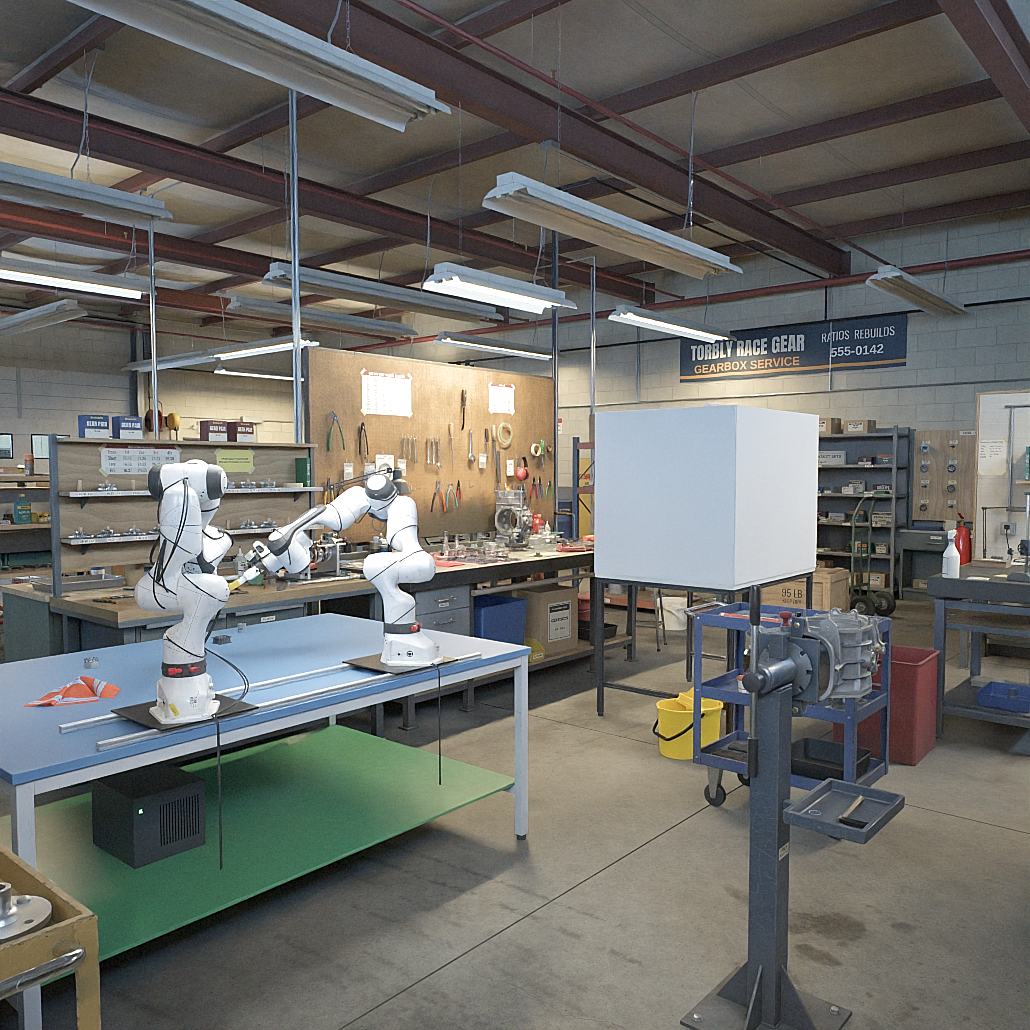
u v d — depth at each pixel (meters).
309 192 7.979
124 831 2.777
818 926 2.837
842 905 2.974
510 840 3.497
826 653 2.439
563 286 13.243
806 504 5.359
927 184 8.391
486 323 14.385
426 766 3.691
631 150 7.077
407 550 3.089
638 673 6.351
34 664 3.177
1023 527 6.786
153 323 7.684
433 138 7.236
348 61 3.677
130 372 15.061
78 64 5.933
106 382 14.690
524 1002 2.435
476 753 4.568
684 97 6.443
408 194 8.682
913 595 9.898
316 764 3.718
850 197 8.795
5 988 1.085
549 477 7.227
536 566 5.703
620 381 12.725
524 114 6.060
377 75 3.741
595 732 4.930
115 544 4.280
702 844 3.458
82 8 5.238
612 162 6.882
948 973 2.572
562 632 6.171
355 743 4.002
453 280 5.526
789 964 2.620
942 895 3.043
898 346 10.175
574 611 6.260
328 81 3.782
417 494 6.105
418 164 7.874
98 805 2.892
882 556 9.950
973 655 5.393
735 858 3.333
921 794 3.986
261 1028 2.323
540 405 7.103
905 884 3.123
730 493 4.622
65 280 7.800
